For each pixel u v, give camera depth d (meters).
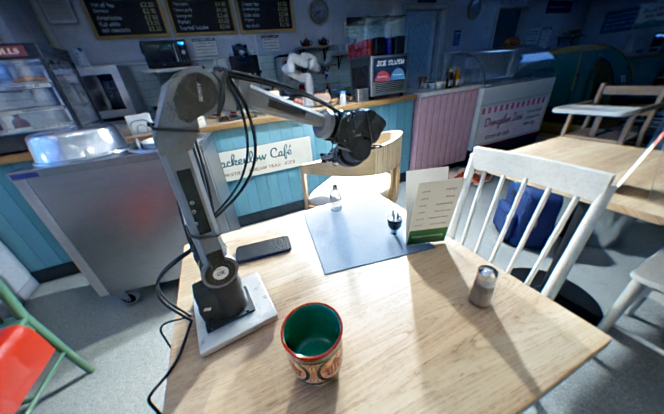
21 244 1.682
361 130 0.527
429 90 2.548
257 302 0.519
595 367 1.016
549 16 5.597
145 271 1.436
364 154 0.553
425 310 0.482
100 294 1.428
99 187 1.179
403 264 0.599
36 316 1.544
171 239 1.390
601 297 1.296
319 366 0.341
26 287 1.709
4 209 1.573
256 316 0.488
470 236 1.844
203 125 1.862
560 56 4.039
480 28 5.015
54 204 1.163
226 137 1.911
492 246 1.724
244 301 0.501
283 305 0.524
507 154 0.821
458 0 4.580
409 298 0.510
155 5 3.041
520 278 1.436
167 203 1.295
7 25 2.259
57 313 1.550
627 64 4.173
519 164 0.801
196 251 0.441
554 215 1.517
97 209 1.221
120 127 2.917
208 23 3.308
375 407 0.351
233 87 0.338
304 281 0.580
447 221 0.614
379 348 0.425
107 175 1.166
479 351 0.405
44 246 1.739
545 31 5.722
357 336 0.448
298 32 3.776
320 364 0.339
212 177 1.302
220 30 3.388
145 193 1.245
